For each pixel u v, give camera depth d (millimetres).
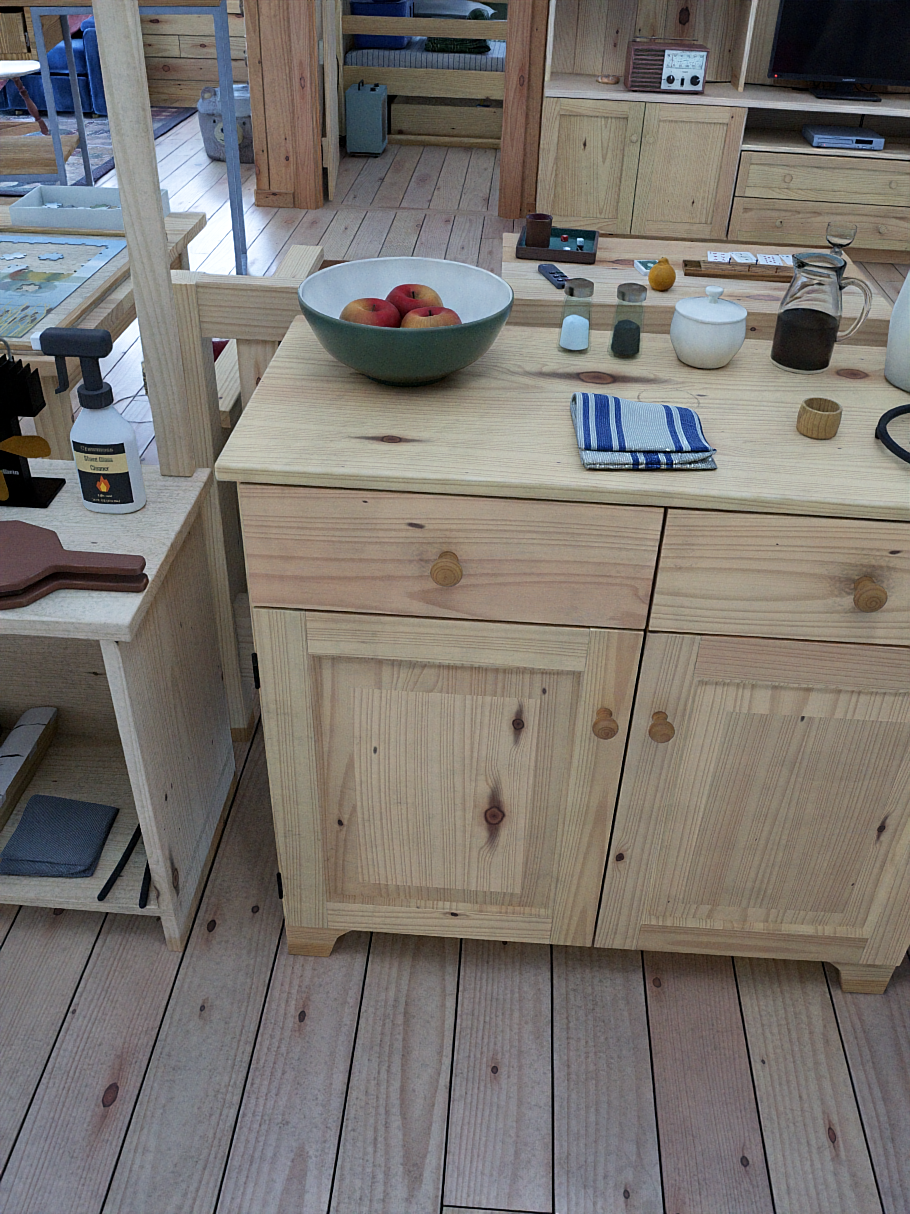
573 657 1140
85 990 1457
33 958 1496
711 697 1168
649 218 4279
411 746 1234
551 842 1325
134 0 1098
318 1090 1350
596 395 1118
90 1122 1303
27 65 5379
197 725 1528
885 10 3925
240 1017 1432
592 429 1073
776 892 1346
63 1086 1340
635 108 4031
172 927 1481
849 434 1125
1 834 1556
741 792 1245
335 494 1039
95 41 5942
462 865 1351
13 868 1490
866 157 4414
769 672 1136
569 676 1166
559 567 1073
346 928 1441
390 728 1219
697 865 1324
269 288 1401
